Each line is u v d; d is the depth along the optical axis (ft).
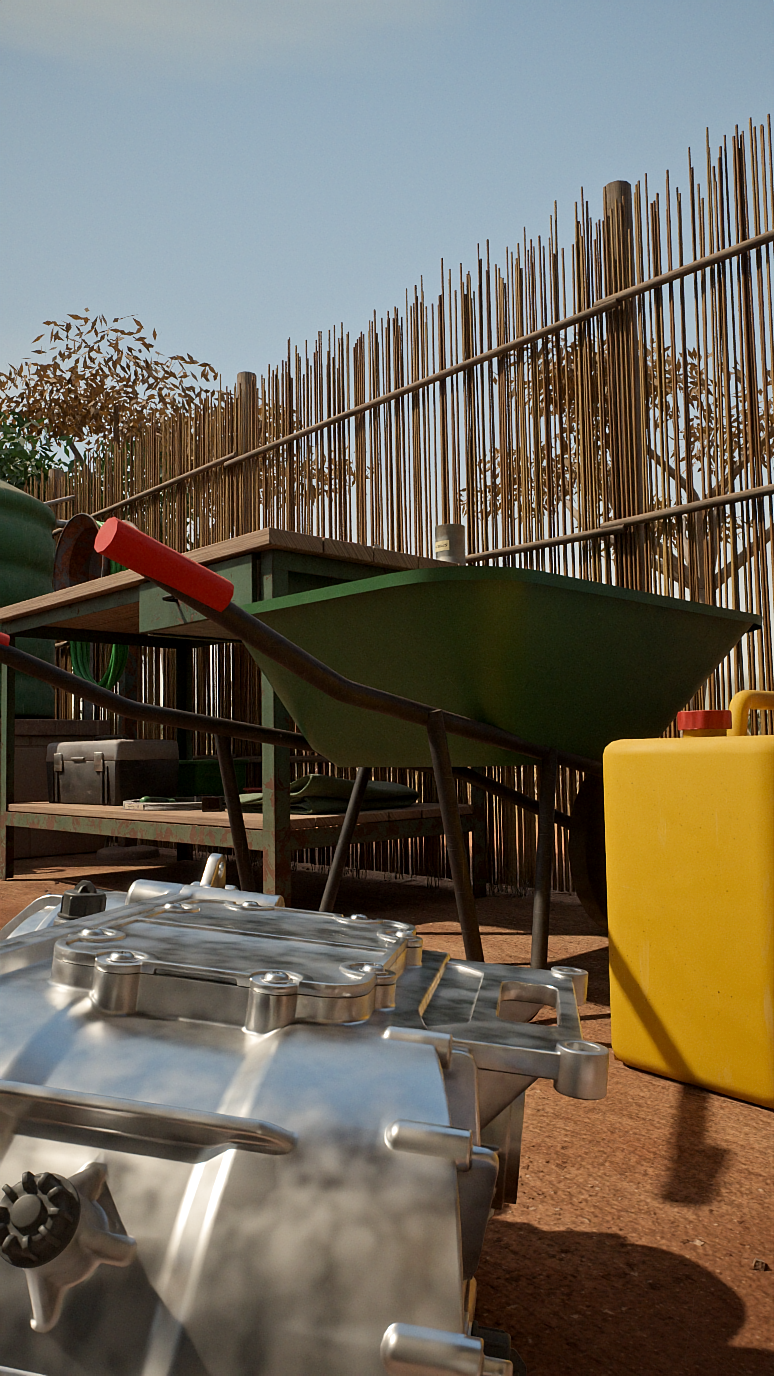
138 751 8.621
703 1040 3.150
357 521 9.206
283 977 1.261
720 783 3.124
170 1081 1.118
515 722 4.184
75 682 4.272
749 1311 1.936
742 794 3.061
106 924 1.663
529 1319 1.924
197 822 6.836
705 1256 2.150
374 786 7.320
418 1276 0.910
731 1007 3.073
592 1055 1.227
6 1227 0.873
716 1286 2.028
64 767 9.068
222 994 1.271
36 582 11.765
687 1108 3.030
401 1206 0.959
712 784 3.147
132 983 1.281
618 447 7.173
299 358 9.914
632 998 3.378
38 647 11.766
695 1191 2.470
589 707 4.525
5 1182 1.011
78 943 1.388
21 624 9.064
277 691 4.883
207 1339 0.891
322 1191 0.973
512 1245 2.217
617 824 3.448
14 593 11.401
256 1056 1.161
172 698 11.469
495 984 1.637
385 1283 0.908
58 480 14.255
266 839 6.214
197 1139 1.031
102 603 7.920
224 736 4.771
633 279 7.273
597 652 4.412
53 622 8.570
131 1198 0.993
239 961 1.369
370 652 4.238
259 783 10.151
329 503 9.469
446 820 3.747
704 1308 1.950
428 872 8.125
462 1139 1.008
